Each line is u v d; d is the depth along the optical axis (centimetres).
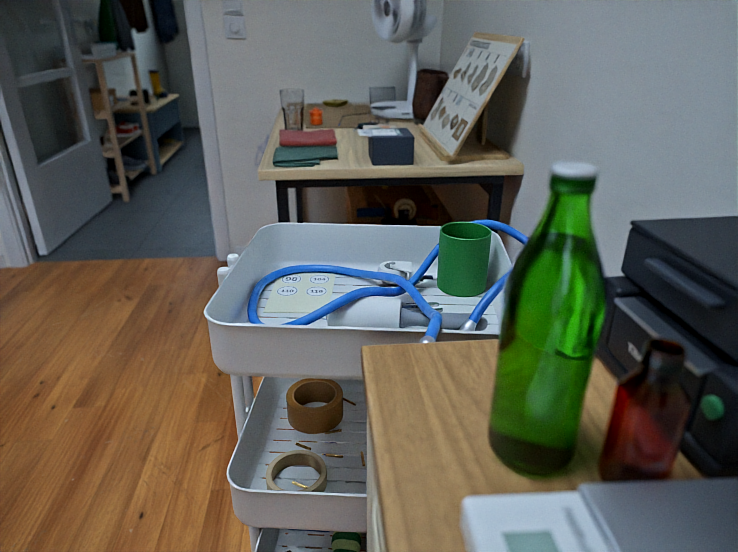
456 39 212.7
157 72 460.2
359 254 97.7
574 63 116.6
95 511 136.5
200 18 226.5
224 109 243.3
